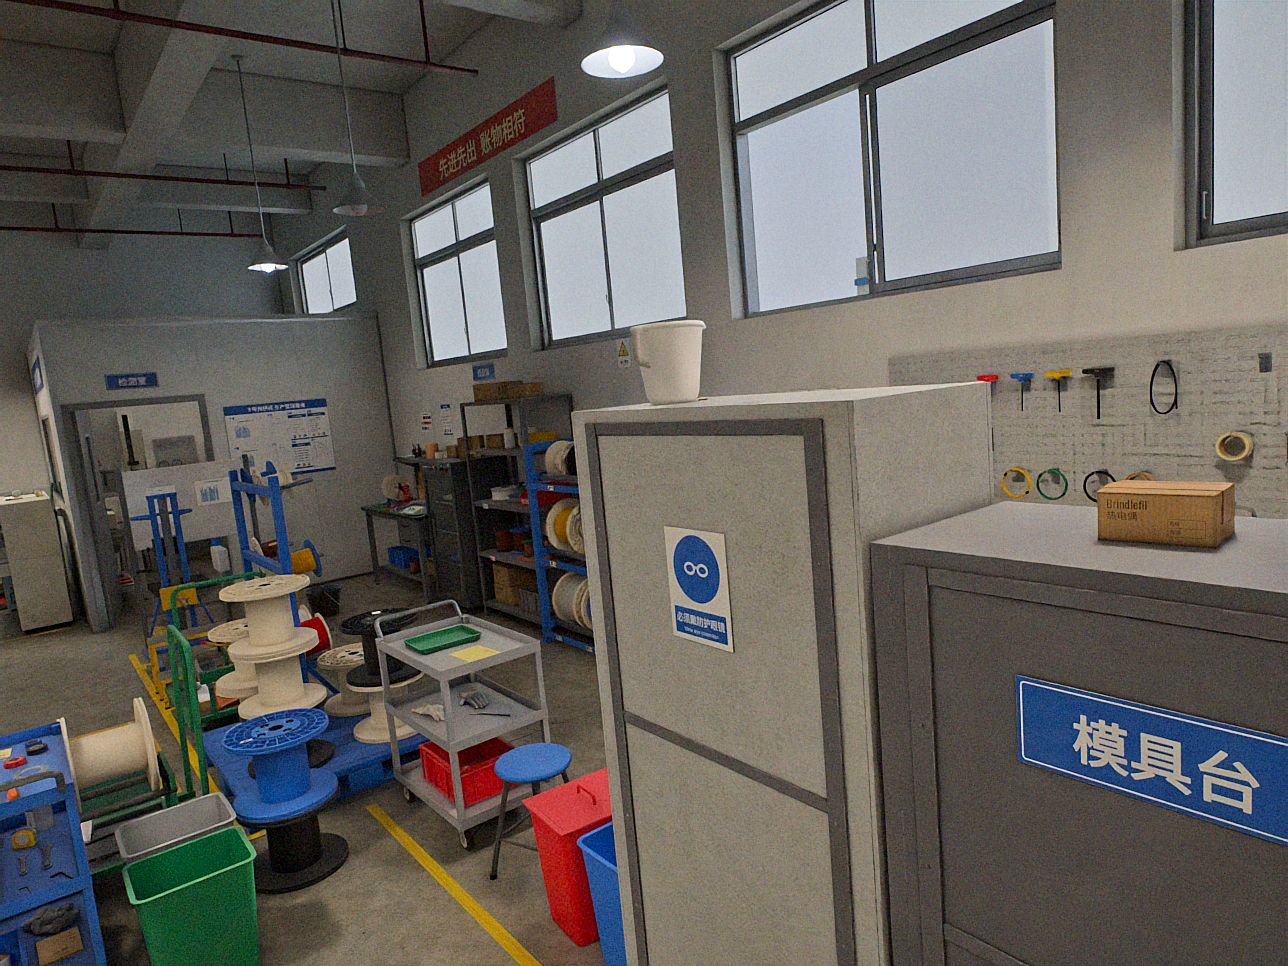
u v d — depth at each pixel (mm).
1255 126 2899
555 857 2777
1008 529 1453
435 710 3677
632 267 5681
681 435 1811
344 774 3979
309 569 5100
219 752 4300
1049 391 3418
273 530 8530
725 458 1712
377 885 3246
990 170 3627
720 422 1700
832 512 1510
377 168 8480
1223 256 2894
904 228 4000
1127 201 3105
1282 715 1005
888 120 3979
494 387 6530
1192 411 3021
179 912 2581
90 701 5743
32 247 10031
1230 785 1058
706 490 1774
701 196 4869
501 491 6793
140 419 10808
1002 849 1339
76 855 2556
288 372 8542
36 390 9266
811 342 4390
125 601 8894
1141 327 3133
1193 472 3048
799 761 1676
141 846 3037
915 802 1453
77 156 8694
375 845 3540
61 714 5533
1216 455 2982
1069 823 1242
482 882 3202
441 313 8194
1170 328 3057
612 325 5944
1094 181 3184
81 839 2562
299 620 4916
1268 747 1018
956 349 3742
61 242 10203
